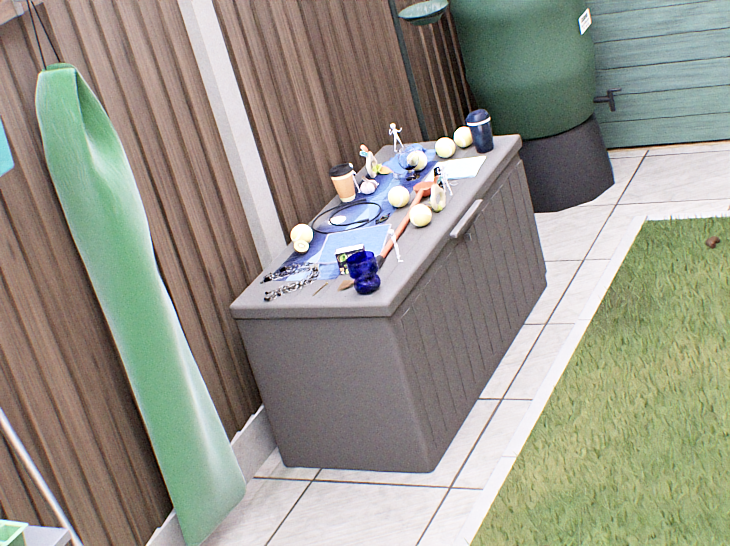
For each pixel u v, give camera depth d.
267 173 4.375
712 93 5.501
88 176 3.370
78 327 3.537
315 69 4.664
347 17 4.854
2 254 3.287
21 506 3.321
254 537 3.911
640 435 3.869
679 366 4.151
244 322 3.986
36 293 3.401
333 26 4.783
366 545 3.740
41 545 2.532
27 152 3.381
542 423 4.061
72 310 3.519
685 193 5.253
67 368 3.495
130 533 3.695
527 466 3.881
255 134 4.320
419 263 3.909
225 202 4.136
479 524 3.693
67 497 3.461
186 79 3.980
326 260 4.071
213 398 4.048
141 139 3.780
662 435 3.849
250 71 4.301
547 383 4.257
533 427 4.054
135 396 3.622
